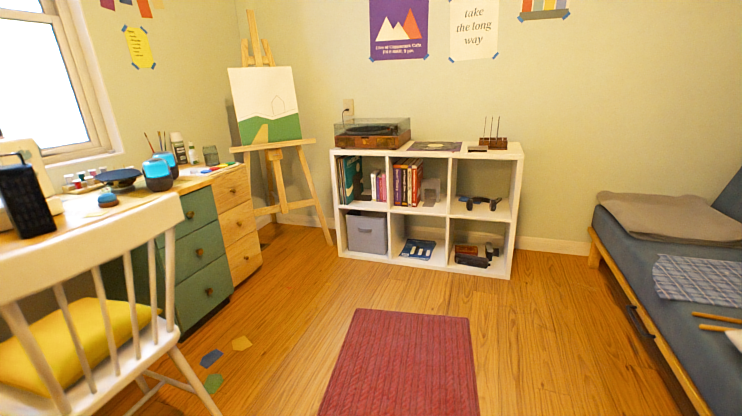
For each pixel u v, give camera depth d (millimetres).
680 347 1072
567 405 1221
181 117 2091
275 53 2471
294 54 2425
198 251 1575
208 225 1655
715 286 1207
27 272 608
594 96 1913
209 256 1676
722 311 1087
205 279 1662
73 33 1580
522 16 1894
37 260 618
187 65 2104
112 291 1640
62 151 1585
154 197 1377
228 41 2413
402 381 1344
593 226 2034
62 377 812
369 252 2318
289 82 2209
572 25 1835
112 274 1587
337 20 2243
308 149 2658
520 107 2058
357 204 2222
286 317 1764
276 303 1882
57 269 646
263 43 2149
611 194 1980
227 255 1876
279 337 1624
